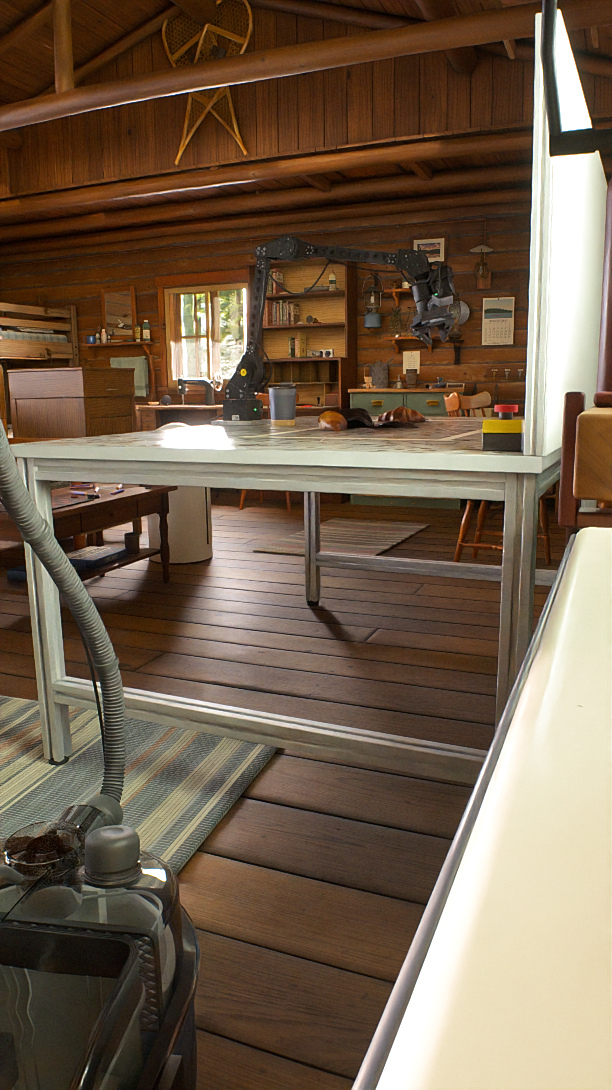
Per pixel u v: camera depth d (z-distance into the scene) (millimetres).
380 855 1508
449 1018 71
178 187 5008
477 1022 70
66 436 4411
